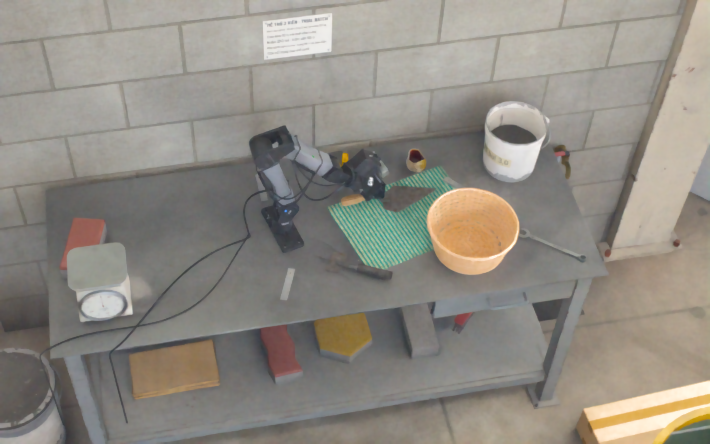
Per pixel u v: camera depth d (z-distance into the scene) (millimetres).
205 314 3195
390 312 3949
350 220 3427
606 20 3437
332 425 3853
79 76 3215
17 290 3931
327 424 3856
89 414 3419
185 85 3320
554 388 3858
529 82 3590
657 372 4000
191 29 3157
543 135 3406
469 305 3342
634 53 3576
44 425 3563
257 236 3388
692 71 3629
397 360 3815
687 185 4117
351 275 3290
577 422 3864
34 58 3133
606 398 3928
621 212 4196
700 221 4473
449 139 3665
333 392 3730
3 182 3496
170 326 3167
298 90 3424
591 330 4120
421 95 3543
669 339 4095
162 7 3077
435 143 3652
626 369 4008
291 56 3309
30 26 3044
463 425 3855
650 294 4231
